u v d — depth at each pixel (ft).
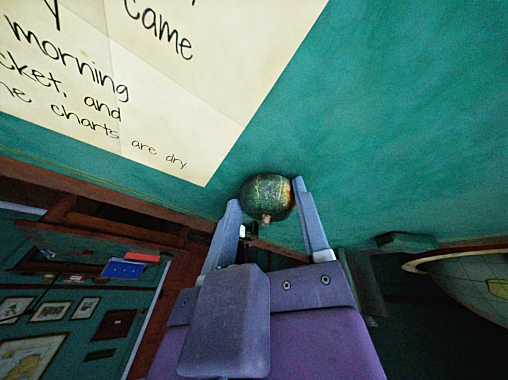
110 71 0.373
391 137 0.481
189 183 0.724
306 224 0.394
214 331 0.207
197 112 0.437
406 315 4.798
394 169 0.590
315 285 0.259
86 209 7.920
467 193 0.690
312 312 0.235
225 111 0.431
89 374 7.353
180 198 0.841
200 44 0.323
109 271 4.900
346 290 0.238
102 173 0.694
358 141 0.496
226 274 0.261
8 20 0.324
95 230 3.189
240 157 0.573
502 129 0.454
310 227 0.382
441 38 0.311
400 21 0.293
